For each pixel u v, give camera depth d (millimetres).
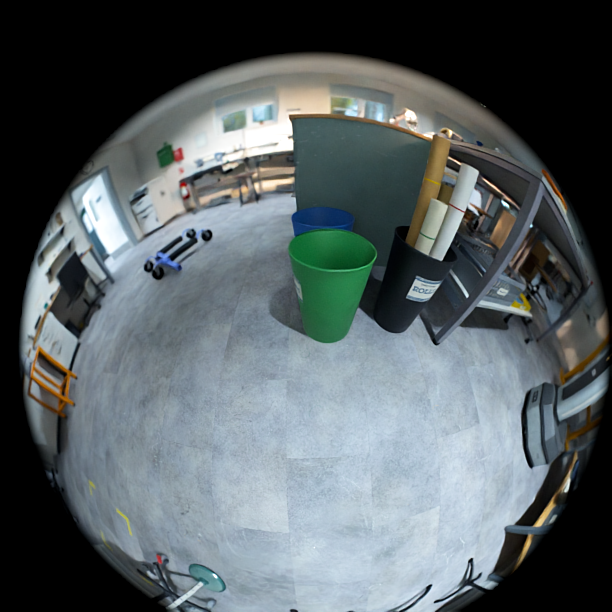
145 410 605
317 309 582
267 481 514
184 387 677
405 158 438
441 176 259
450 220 340
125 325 884
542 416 355
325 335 722
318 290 499
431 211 338
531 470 334
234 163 1488
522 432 487
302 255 595
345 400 662
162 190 1602
